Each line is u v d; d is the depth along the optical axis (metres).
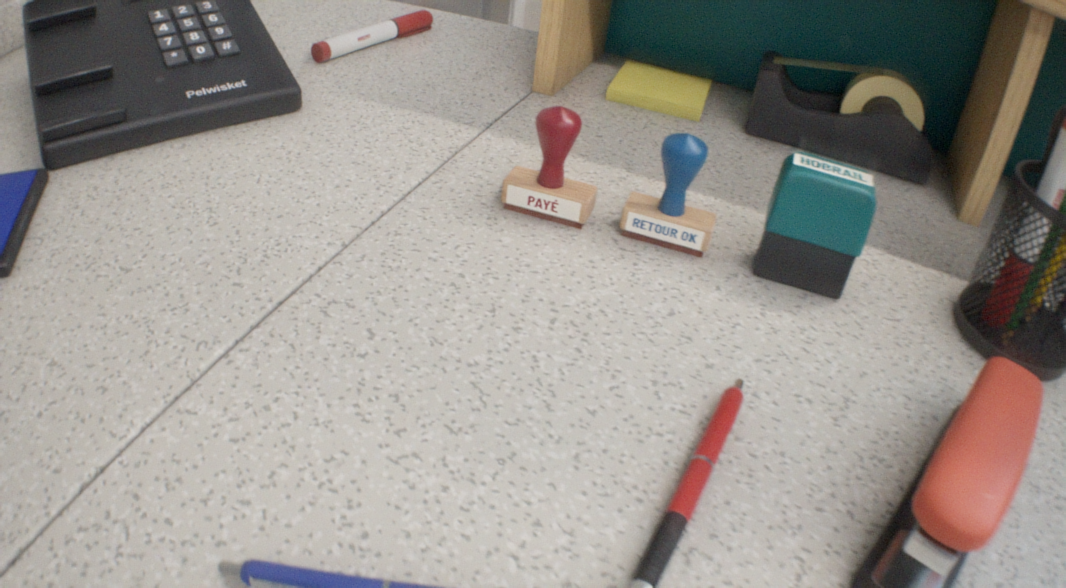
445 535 0.277
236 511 0.272
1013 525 0.301
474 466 0.305
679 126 0.588
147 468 0.281
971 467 0.247
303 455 0.298
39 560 0.238
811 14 0.612
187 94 0.496
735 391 0.339
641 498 0.301
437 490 0.293
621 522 0.290
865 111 0.554
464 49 0.672
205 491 0.277
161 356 0.331
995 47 0.518
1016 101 0.464
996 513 0.233
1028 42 0.439
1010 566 0.283
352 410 0.321
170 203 0.430
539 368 0.355
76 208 0.417
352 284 0.389
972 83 0.580
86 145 0.453
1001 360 0.326
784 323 0.402
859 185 0.387
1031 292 0.374
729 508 0.301
